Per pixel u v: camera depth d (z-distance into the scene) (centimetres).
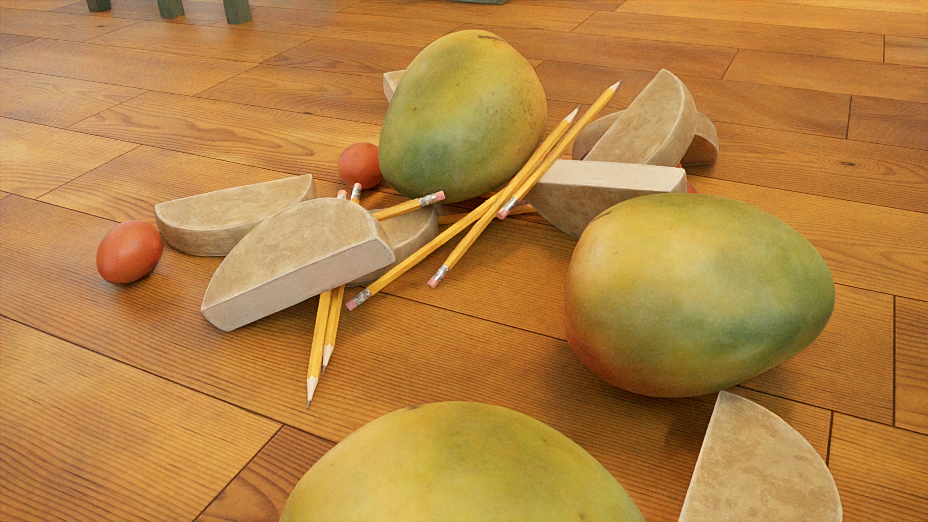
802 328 38.5
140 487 39.8
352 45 109.9
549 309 51.9
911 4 117.7
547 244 59.4
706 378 38.2
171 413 44.6
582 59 99.4
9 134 85.8
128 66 106.6
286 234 50.7
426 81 55.5
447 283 55.3
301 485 27.4
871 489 37.5
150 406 45.2
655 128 59.0
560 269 56.2
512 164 56.9
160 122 86.5
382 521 24.0
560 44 105.7
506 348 48.5
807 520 33.0
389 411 44.0
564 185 55.3
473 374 46.5
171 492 39.4
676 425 42.0
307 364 48.0
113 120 87.9
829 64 93.9
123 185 72.3
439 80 55.0
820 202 63.3
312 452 41.5
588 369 42.0
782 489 34.4
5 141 84.0
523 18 118.7
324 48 109.3
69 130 85.9
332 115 85.7
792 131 76.3
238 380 47.0
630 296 37.0
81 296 55.9
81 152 80.0
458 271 56.6
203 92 95.0
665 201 40.8
